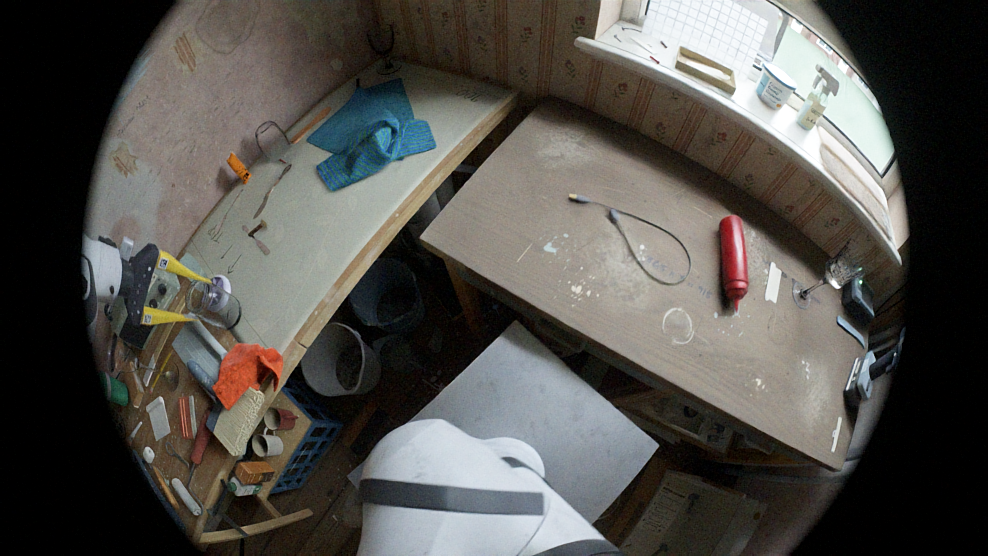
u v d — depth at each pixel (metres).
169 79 0.401
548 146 0.726
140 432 0.397
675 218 0.633
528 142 0.732
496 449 0.448
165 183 0.531
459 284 0.844
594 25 0.585
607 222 0.630
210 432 0.429
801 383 0.453
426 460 0.192
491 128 0.806
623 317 0.544
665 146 0.730
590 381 1.207
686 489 0.985
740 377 0.478
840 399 0.413
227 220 0.673
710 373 0.488
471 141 0.756
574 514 0.233
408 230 1.345
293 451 0.862
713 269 0.578
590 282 0.575
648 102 0.673
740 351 0.500
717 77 0.561
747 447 0.847
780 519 0.562
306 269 0.602
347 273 0.596
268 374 0.502
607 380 1.242
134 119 0.354
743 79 0.578
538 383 0.568
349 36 0.827
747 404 0.454
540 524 0.178
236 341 0.532
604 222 0.631
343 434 1.160
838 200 0.476
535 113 0.781
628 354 0.515
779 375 0.469
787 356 0.483
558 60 0.719
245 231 0.649
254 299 0.574
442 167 0.705
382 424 1.174
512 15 0.667
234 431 0.419
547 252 0.604
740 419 0.444
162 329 0.536
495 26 0.719
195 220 0.671
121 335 0.410
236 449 0.410
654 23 0.644
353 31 0.826
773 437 0.417
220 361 0.508
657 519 0.939
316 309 0.564
